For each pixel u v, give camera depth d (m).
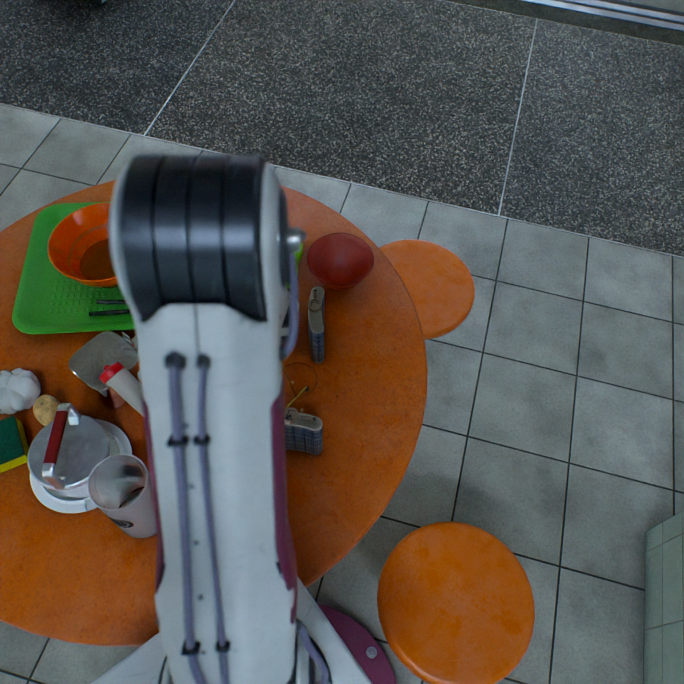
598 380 1.924
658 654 1.451
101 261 1.117
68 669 1.455
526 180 2.370
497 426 1.828
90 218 1.118
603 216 2.289
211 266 0.337
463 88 2.644
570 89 2.672
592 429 1.836
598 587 1.603
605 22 2.949
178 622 0.423
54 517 0.900
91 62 2.628
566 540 1.662
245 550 0.410
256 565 0.421
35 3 2.832
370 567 1.604
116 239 0.334
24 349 1.043
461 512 1.690
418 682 1.472
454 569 1.180
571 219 2.274
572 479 1.753
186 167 0.344
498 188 2.341
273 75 2.635
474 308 2.047
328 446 0.976
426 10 2.937
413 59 2.735
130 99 2.515
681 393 1.913
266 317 0.404
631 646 1.533
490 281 2.108
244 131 2.445
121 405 0.992
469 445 1.793
